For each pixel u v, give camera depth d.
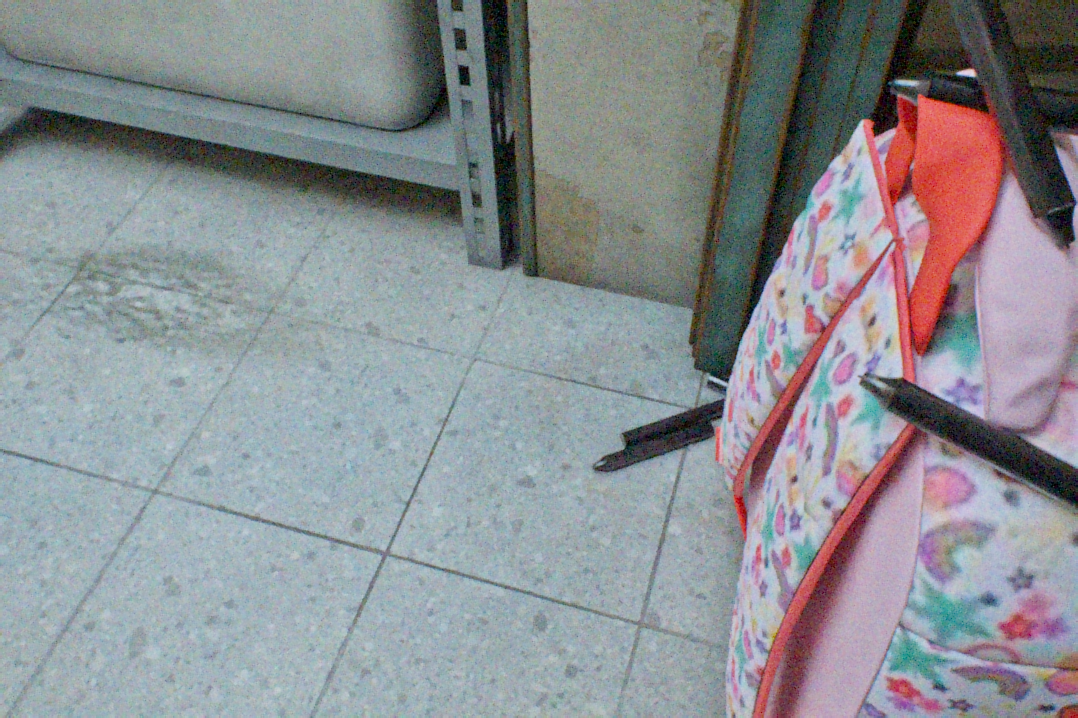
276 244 0.952
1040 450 0.308
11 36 0.915
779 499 0.417
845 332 0.377
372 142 0.859
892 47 0.581
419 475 0.783
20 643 0.702
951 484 0.325
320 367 0.854
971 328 0.336
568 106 0.754
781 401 0.482
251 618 0.709
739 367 0.548
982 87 0.299
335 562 0.736
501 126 0.819
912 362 0.349
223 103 0.898
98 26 0.869
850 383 0.361
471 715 0.662
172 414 0.826
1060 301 0.299
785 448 0.424
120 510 0.768
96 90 0.912
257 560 0.738
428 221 0.969
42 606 0.719
